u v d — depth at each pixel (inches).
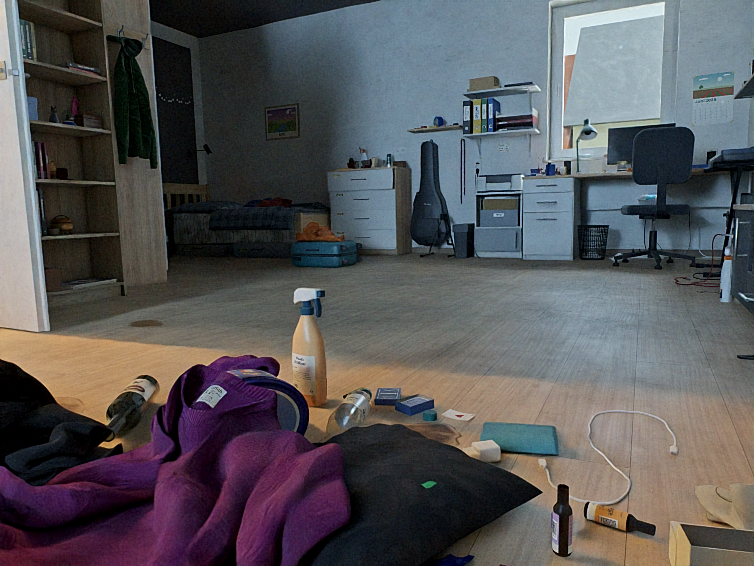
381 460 34.70
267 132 266.71
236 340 81.37
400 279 148.94
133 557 29.42
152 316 102.54
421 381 59.81
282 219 220.77
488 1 215.02
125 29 141.10
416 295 120.29
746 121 183.74
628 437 44.12
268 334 84.90
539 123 212.36
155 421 36.92
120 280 129.67
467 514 29.99
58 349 78.39
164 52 259.74
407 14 229.80
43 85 121.25
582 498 35.07
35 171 110.53
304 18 251.03
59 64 118.56
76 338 85.29
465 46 221.02
